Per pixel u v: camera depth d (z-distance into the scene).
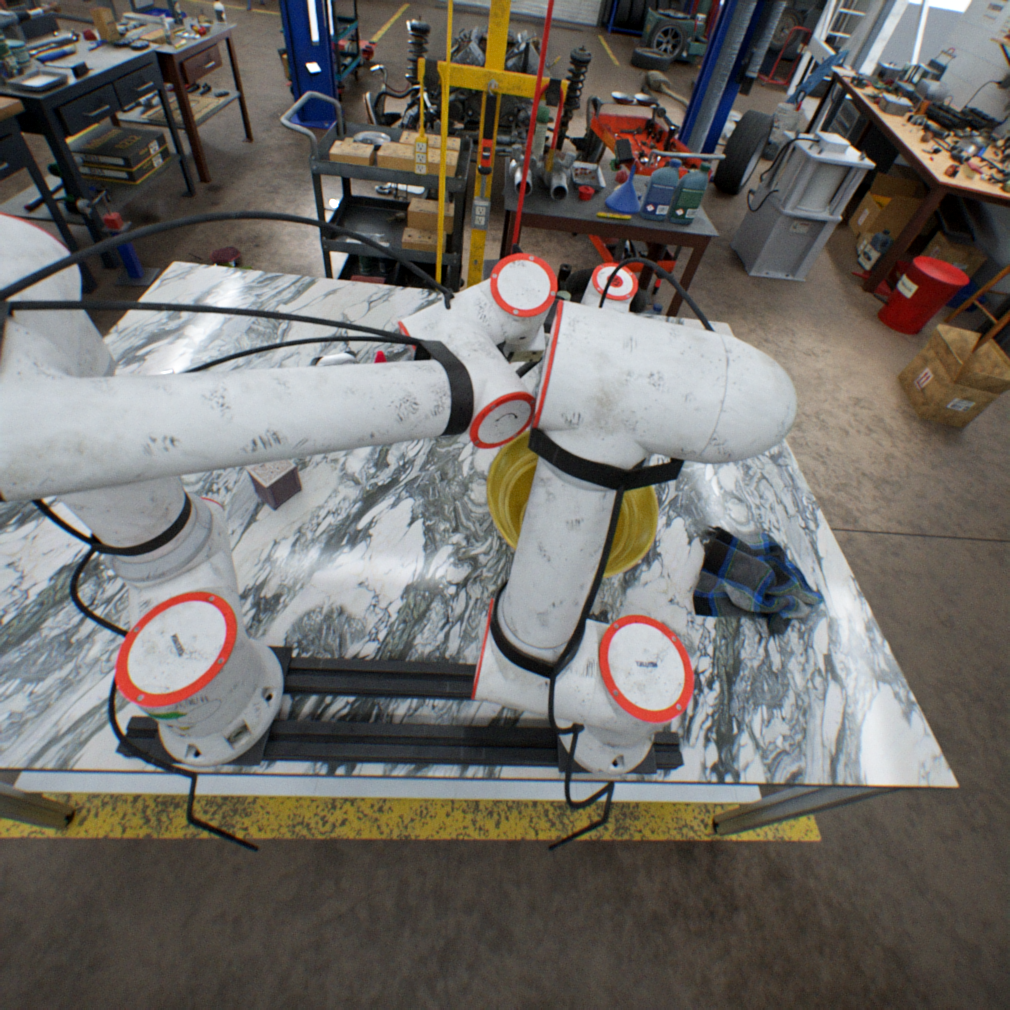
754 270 3.616
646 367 0.400
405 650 0.824
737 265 3.710
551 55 7.901
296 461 1.051
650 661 0.619
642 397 0.399
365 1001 1.076
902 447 2.545
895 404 2.787
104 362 0.449
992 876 1.370
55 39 2.600
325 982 1.087
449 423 0.487
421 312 0.589
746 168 4.347
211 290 1.410
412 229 2.321
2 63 2.139
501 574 0.937
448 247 2.345
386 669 0.765
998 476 2.489
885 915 1.285
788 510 1.133
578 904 1.224
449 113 3.380
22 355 0.327
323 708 0.752
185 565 0.617
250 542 0.916
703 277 3.513
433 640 0.840
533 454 1.042
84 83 2.374
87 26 5.727
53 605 0.801
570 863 1.275
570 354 0.401
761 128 4.233
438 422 0.479
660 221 2.070
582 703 0.600
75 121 2.328
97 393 0.332
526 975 1.133
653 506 0.939
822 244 3.483
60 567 0.843
